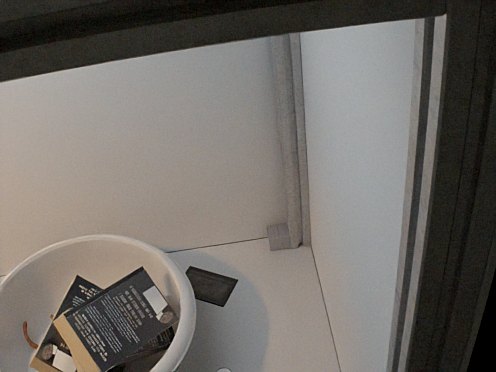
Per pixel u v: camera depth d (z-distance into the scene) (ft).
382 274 2.230
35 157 3.883
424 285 1.227
